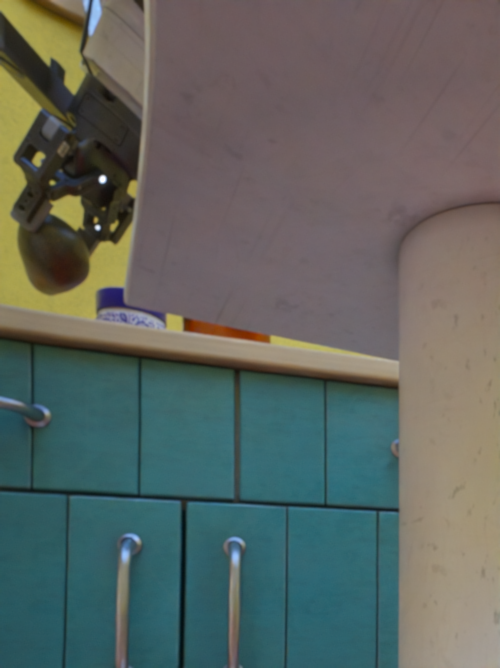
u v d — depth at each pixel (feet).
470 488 1.043
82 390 2.145
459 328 1.059
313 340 1.600
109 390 2.169
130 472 2.179
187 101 0.871
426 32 0.765
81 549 2.126
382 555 2.439
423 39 0.773
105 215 2.622
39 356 2.112
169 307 1.436
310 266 1.256
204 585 2.238
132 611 2.166
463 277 1.060
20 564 2.073
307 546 2.352
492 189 1.026
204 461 2.253
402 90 0.839
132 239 1.206
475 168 0.979
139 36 2.374
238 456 2.351
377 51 0.788
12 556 2.067
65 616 2.115
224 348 2.241
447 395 1.063
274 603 2.308
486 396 1.044
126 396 2.184
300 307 1.426
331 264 1.248
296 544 2.340
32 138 2.312
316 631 2.351
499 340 1.047
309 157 0.959
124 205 2.706
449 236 1.071
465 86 0.833
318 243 1.177
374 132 0.909
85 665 2.118
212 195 1.049
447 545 1.054
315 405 2.380
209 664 2.234
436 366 1.076
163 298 1.395
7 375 2.083
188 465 2.236
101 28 2.386
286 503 2.347
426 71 0.812
